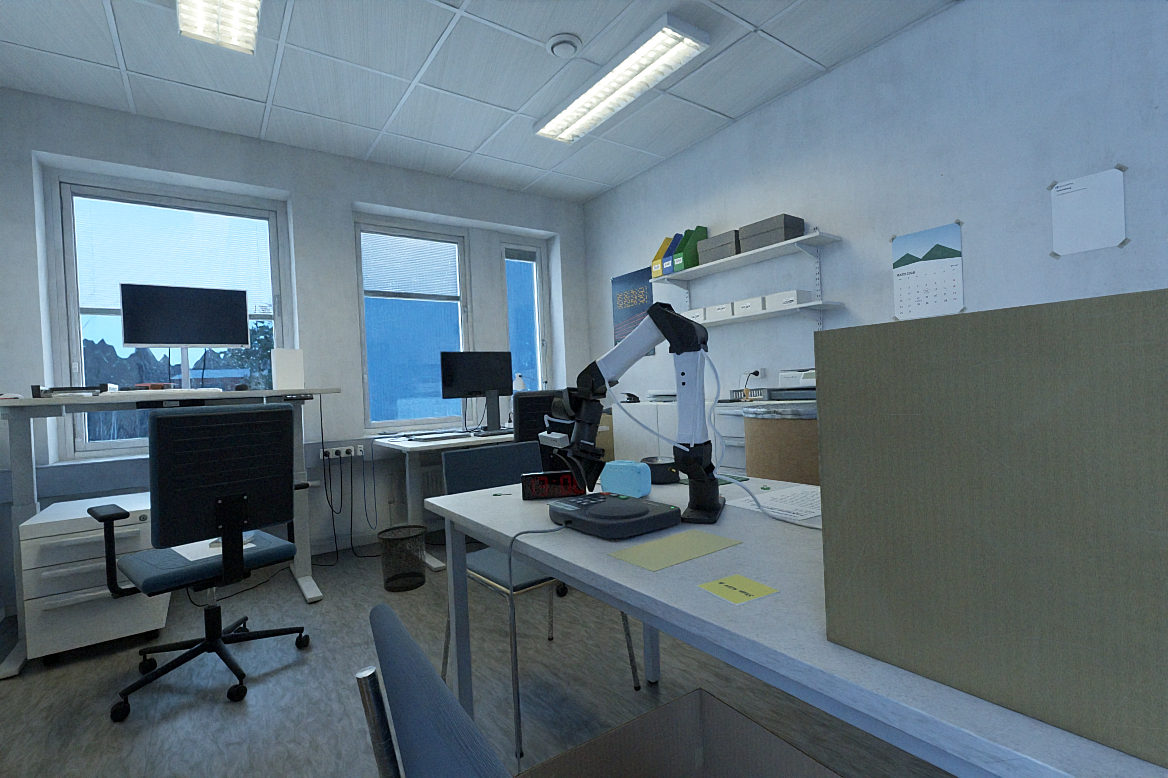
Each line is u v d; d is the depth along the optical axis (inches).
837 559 21.31
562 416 50.26
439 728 12.81
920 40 100.53
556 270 186.26
